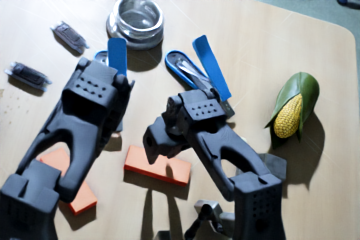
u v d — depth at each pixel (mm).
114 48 917
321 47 1154
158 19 1033
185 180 897
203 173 927
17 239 647
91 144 601
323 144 1023
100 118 622
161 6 1101
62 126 604
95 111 624
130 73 997
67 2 1046
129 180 887
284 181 959
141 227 851
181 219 874
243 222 650
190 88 1013
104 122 641
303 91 991
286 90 1004
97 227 833
